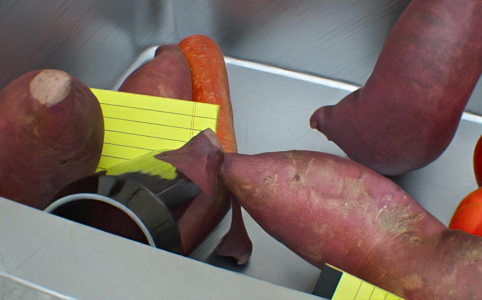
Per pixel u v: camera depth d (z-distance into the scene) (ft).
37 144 0.987
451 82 1.368
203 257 1.053
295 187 1.218
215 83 1.689
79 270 0.589
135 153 1.280
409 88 1.391
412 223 1.236
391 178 1.625
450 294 1.138
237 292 0.575
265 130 1.745
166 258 0.601
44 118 0.952
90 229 0.623
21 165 1.038
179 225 0.943
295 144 1.708
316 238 1.233
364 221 1.225
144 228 0.880
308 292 1.391
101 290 0.575
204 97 1.655
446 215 1.540
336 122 1.579
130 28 1.873
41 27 1.460
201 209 1.054
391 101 1.428
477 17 1.360
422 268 1.168
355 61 1.818
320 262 1.268
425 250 1.189
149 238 0.880
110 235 0.619
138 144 1.276
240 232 1.383
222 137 1.584
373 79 1.469
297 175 1.225
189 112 1.250
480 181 1.465
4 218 0.631
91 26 1.667
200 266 0.595
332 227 1.222
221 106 1.645
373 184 1.254
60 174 1.070
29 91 0.952
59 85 0.938
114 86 1.859
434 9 1.372
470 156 1.681
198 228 1.015
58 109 0.948
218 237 1.139
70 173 1.083
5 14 1.323
